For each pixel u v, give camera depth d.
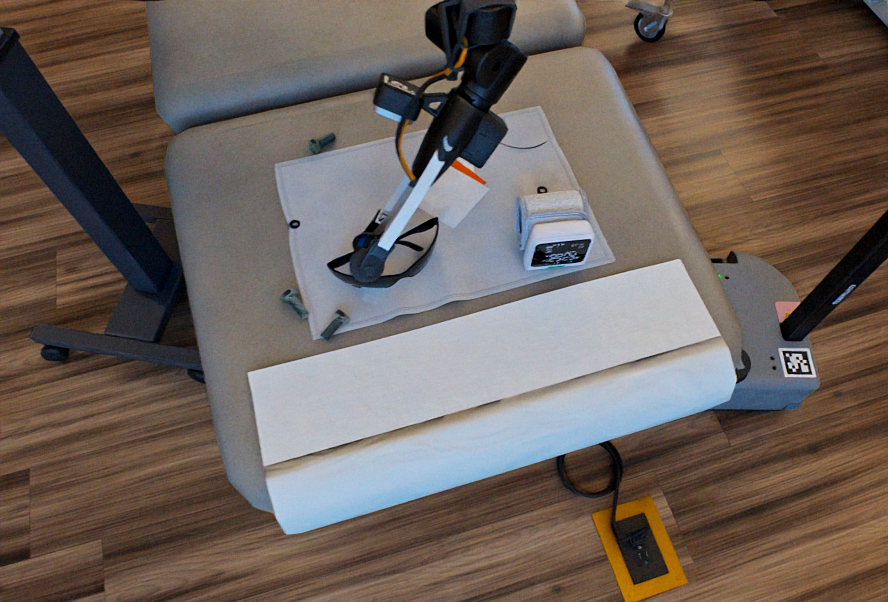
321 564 1.187
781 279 1.294
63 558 1.187
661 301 0.776
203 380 1.325
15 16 1.915
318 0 1.041
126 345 1.299
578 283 0.790
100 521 1.220
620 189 0.861
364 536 1.211
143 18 1.906
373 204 0.844
